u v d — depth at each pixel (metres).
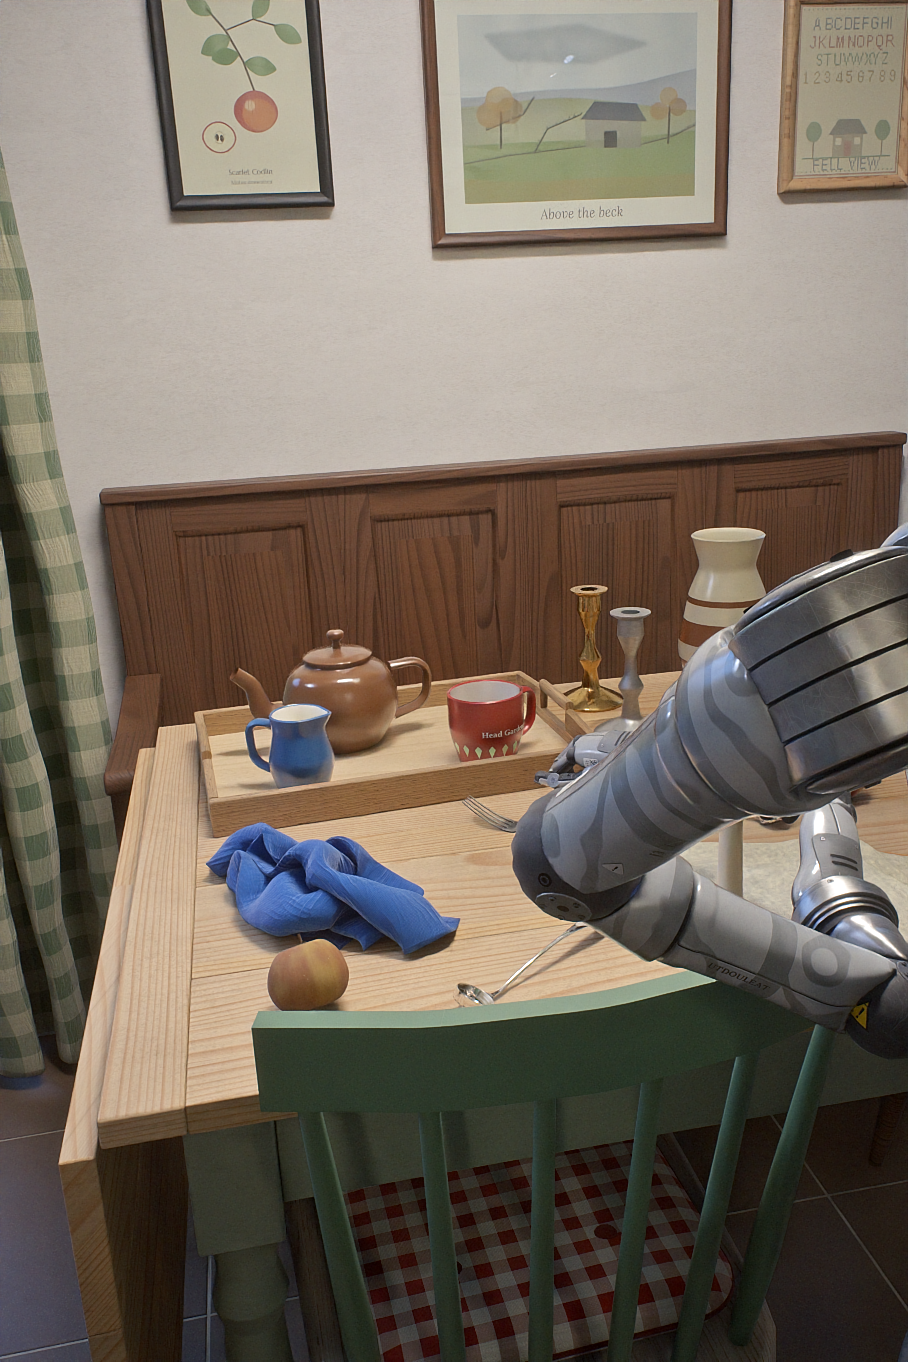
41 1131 1.965
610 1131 0.963
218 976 0.980
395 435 2.054
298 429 2.019
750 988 0.658
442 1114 0.926
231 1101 0.826
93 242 1.876
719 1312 0.974
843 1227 1.678
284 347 1.977
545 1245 0.799
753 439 2.185
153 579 1.998
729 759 0.461
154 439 1.978
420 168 1.940
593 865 0.582
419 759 1.414
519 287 2.024
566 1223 1.051
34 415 1.809
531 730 1.493
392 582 2.085
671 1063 0.743
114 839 2.017
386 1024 0.709
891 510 2.224
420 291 1.994
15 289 1.751
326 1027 0.709
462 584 2.108
